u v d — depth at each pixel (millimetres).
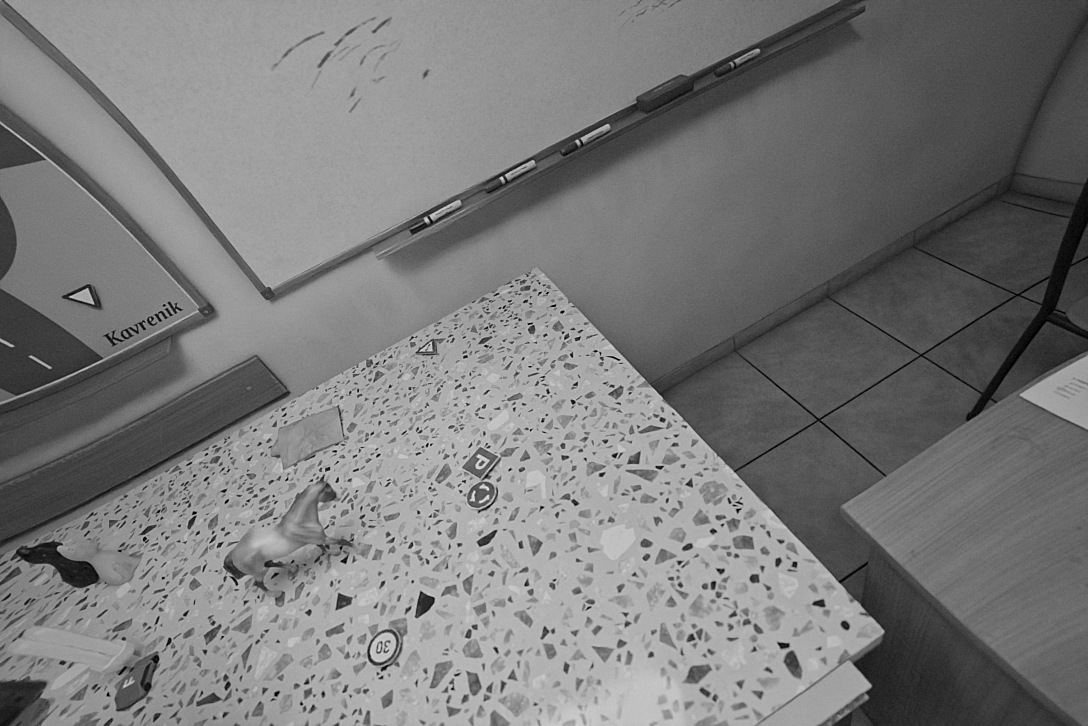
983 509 696
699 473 815
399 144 1168
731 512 761
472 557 830
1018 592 630
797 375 1855
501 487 902
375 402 1146
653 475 835
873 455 1588
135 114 965
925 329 1830
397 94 1115
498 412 1021
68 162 967
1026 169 2083
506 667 707
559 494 860
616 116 1325
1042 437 737
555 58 1202
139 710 823
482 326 1218
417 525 900
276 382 1341
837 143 1680
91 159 988
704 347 1937
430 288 1390
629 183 1461
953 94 1767
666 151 1455
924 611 730
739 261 1780
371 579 856
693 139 1469
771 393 1836
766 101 1497
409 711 704
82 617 979
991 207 2124
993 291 1853
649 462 852
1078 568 635
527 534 829
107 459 1270
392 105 1122
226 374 1280
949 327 1807
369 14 1022
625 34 1234
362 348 1404
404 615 798
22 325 1073
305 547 937
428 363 1183
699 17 1280
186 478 1158
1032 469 713
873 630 617
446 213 1243
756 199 1669
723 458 1722
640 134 1399
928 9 1550
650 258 1625
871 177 1819
